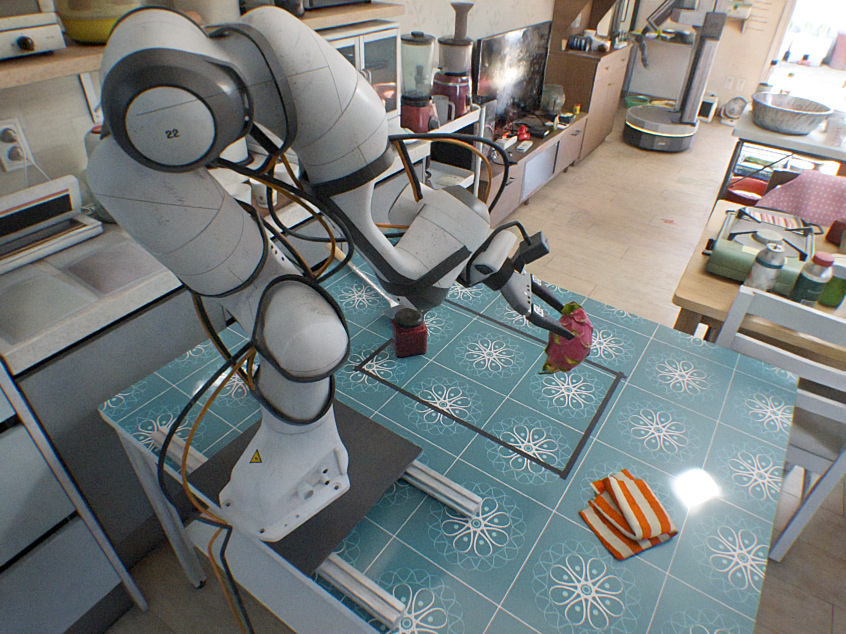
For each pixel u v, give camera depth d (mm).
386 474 928
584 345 892
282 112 516
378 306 1387
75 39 1102
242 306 707
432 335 1300
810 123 2659
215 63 444
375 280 1485
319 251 1717
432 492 931
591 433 1067
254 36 468
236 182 1656
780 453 1039
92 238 1349
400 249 728
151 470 1198
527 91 3419
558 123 3634
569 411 1113
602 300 2747
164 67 414
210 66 441
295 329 642
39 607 1143
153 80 410
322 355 654
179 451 956
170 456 974
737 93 5375
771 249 1332
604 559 853
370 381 1164
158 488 1242
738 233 1593
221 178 1677
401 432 1052
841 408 1306
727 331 1361
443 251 716
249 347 653
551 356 920
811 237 1658
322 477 870
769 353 1330
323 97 518
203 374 1161
